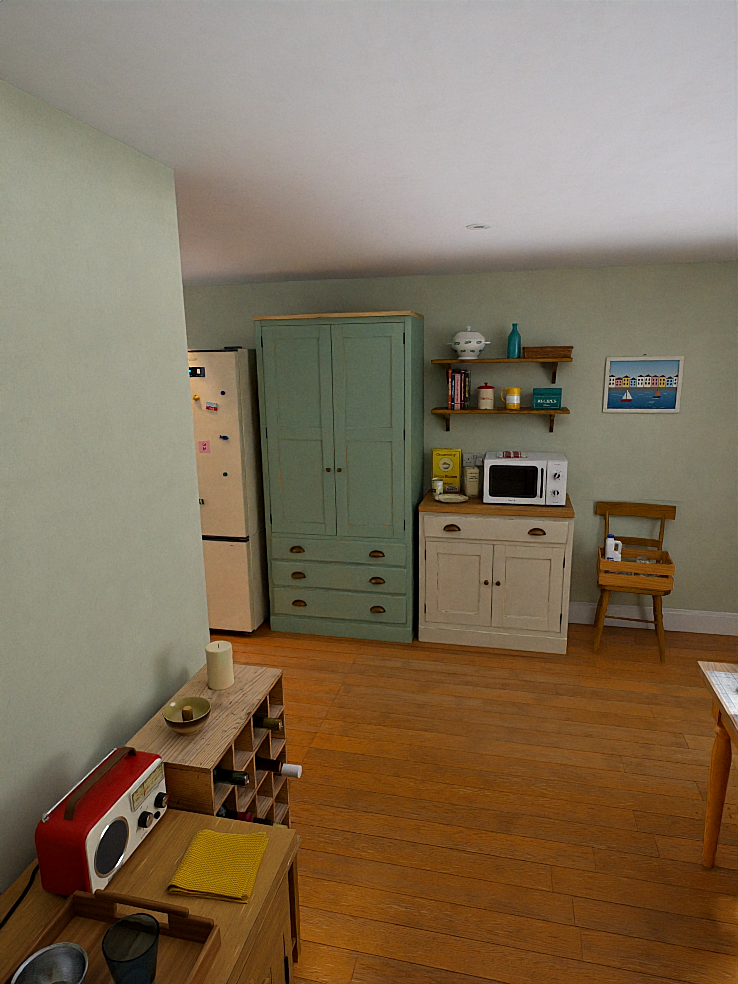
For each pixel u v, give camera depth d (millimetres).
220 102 1213
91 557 1374
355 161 1603
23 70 1063
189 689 1648
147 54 1015
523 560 3786
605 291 3789
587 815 2507
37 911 1096
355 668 3709
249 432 3955
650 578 3641
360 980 1865
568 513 3630
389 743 2992
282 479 3995
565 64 1079
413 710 3264
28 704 1207
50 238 1221
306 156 1555
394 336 3622
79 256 1303
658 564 3612
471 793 2644
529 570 3790
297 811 2559
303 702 3358
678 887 2165
